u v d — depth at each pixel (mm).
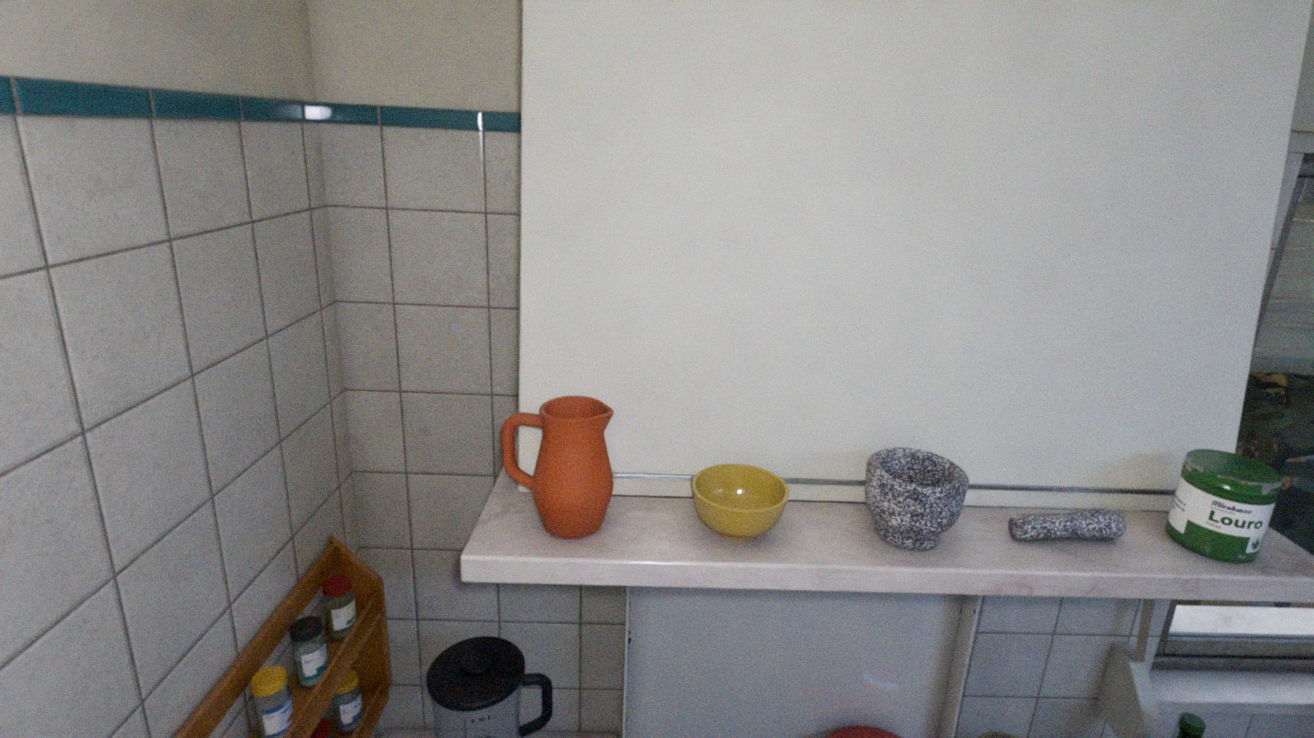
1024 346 766
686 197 729
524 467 769
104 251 635
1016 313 760
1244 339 772
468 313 1109
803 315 753
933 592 677
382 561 1236
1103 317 763
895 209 738
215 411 805
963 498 680
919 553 694
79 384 613
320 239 1039
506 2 981
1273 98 732
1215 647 1420
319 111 1013
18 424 555
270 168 899
